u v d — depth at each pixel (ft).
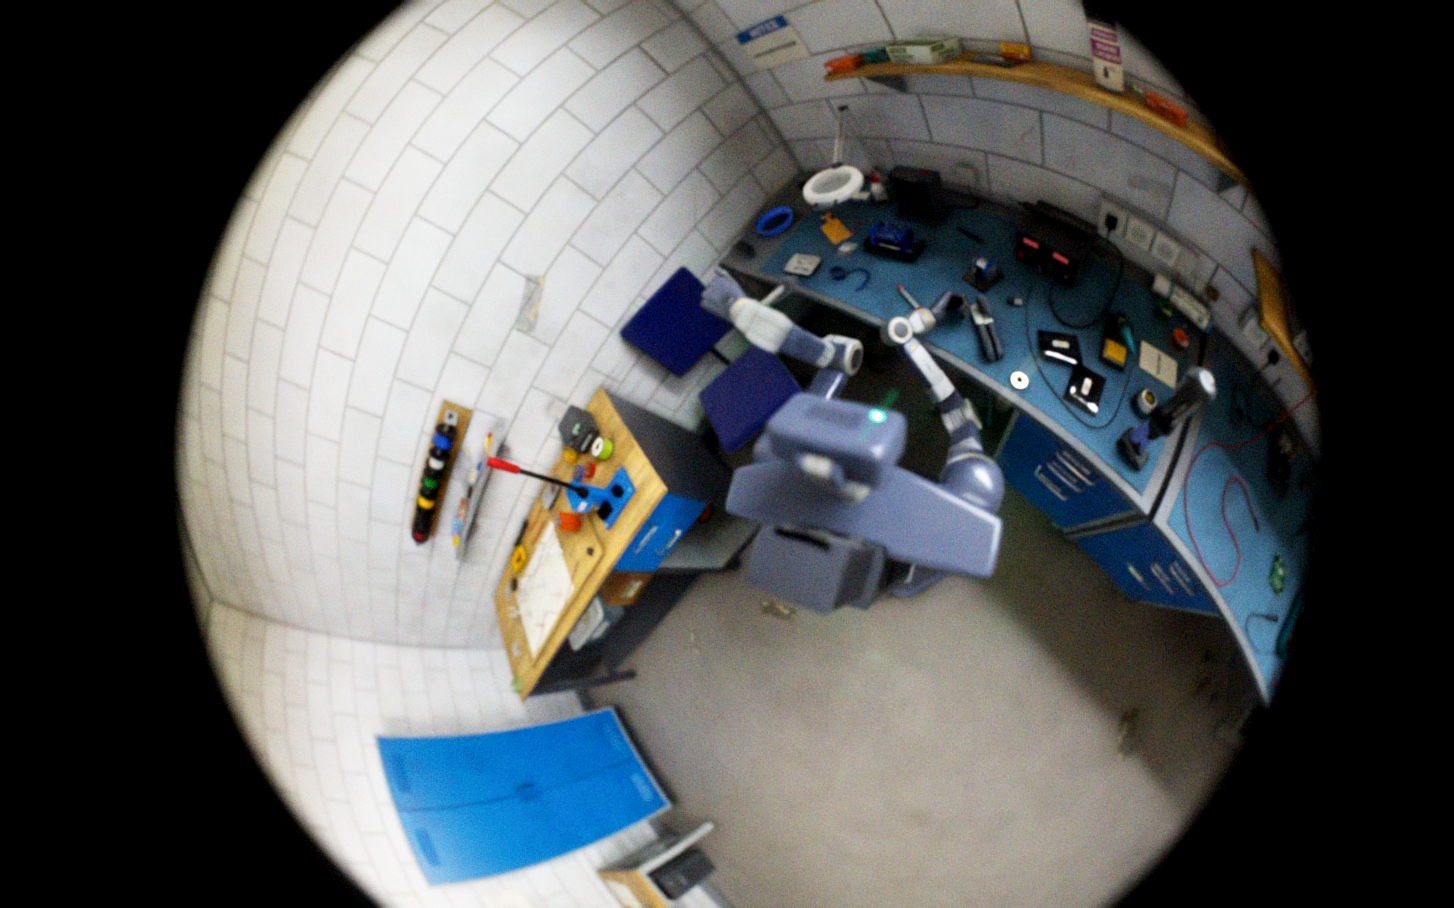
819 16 1.210
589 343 4.311
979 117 1.521
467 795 2.419
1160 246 0.910
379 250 1.668
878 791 3.458
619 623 6.495
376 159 0.931
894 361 5.385
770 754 4.606
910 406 5.055
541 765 4.038
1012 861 1.523
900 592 3.745
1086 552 2.760
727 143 3.383
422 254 2.116
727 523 5.872
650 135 2.819
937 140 2.161
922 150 2.442
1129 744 1.431
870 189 3.345
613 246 3.631
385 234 1.617
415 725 3.250
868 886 2.539
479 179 2.034
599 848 3.653
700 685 5.767
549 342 3.918
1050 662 2.867
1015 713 2.887
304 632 2.057
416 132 1.090
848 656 4.544
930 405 4.869
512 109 1.659
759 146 3.624
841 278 3.211
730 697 5.364
